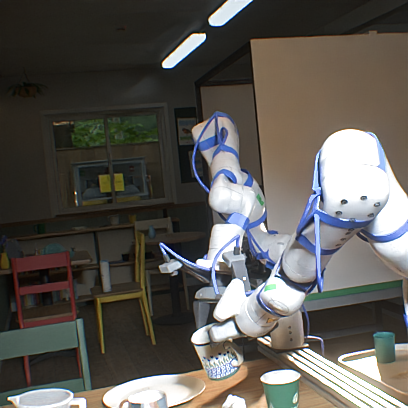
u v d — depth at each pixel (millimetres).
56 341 2351
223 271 1462
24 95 6790
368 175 900
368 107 3084
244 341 5301
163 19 5315
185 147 7930
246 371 2006
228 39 6441
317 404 1686
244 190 1539
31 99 7382
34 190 7436
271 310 1200
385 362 1966
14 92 6962
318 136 3025
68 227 7562
